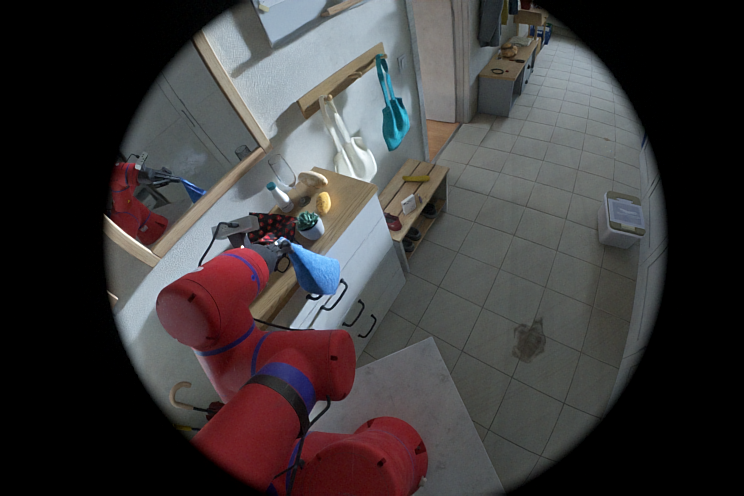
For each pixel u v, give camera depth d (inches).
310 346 12.76
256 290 15.81
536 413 44.71
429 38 80.14
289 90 34.33
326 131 43.20
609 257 58.55
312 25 32.12
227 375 12.88
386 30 44.87
